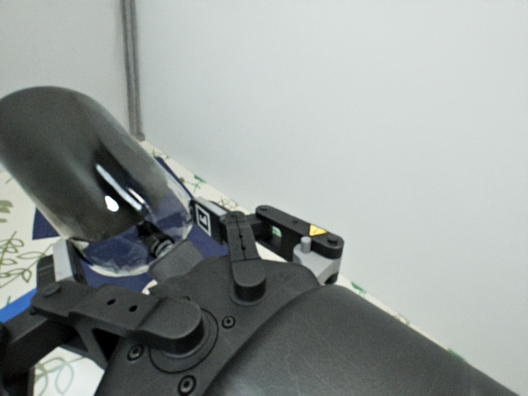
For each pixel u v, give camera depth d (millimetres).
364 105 356
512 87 275
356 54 330
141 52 514
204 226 156
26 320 80
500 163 313
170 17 440
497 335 437
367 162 396
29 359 78
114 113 574
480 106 295
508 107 284
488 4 254
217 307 79
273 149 473
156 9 446
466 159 328
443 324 482
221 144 533
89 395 283
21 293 330
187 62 470
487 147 311
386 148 371
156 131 619
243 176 548
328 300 52
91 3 420
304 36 350
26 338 76
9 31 357
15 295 327
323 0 318
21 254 363
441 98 309
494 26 259
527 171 304
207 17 406
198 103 507
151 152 633
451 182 350
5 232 378
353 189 432
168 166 613
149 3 447
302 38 352
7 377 74
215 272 95
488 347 458
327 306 50
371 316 50
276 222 129
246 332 71
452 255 403
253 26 377
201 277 92
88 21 431
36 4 365
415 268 450
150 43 490
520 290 379
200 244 476
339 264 114
